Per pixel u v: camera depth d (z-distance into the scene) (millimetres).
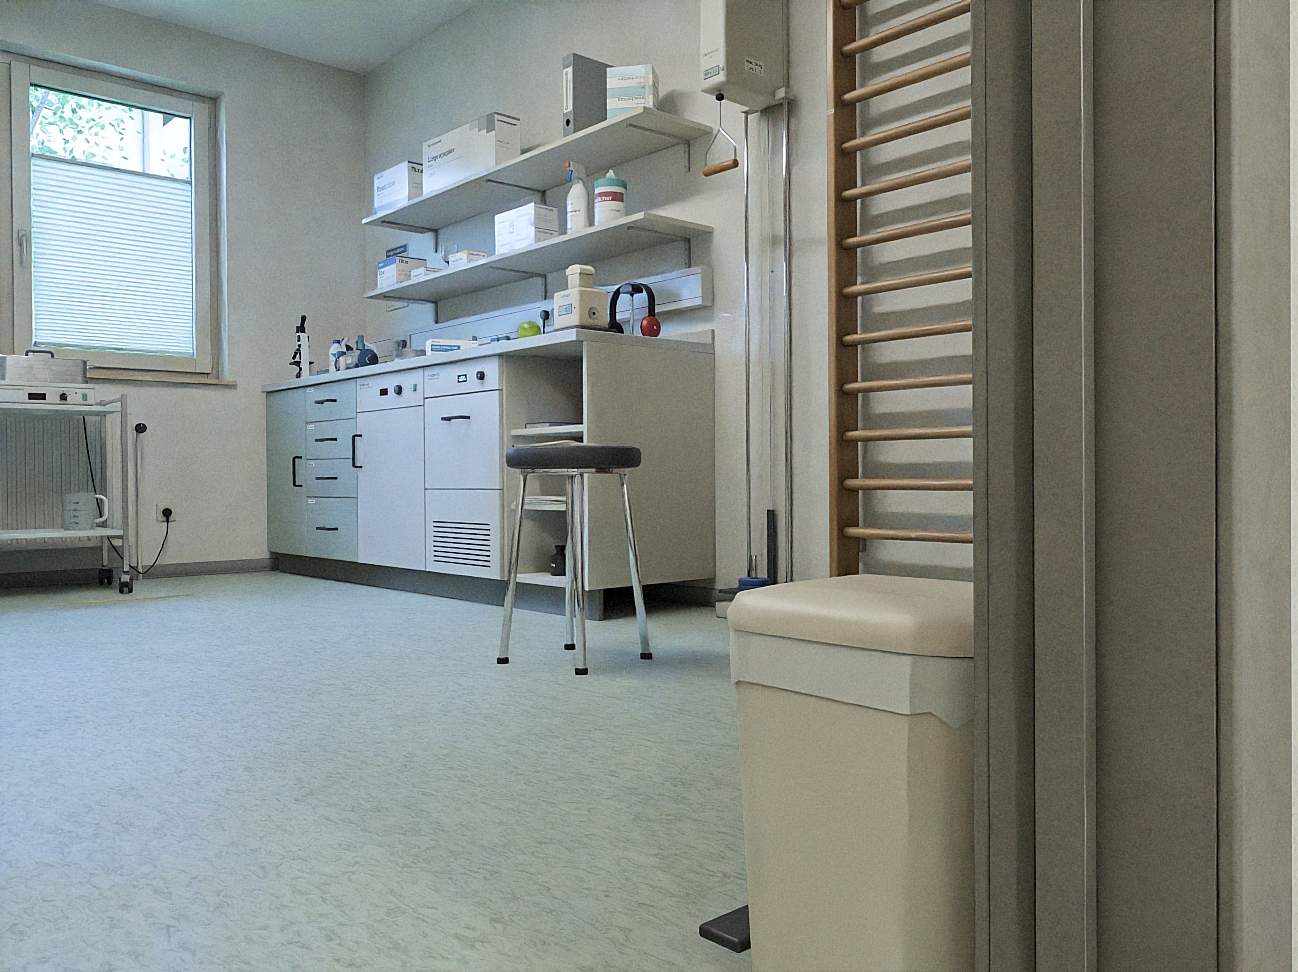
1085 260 546
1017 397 587
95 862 1228
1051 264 557
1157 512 531
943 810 702
